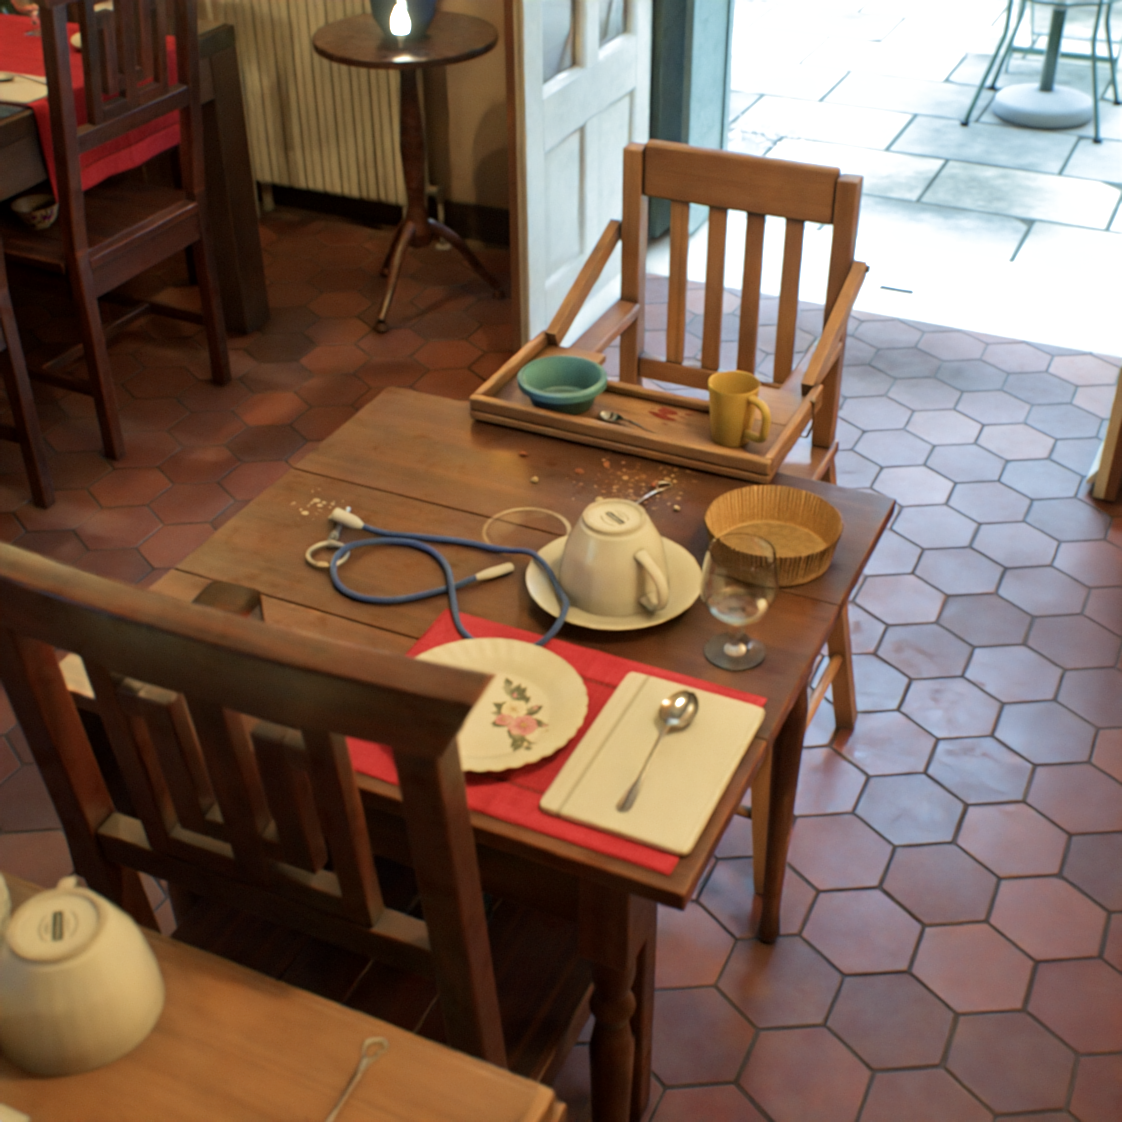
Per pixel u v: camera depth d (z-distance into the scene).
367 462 1.885
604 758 1.413
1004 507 3.182
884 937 2.217
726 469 1.837
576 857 1.323
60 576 1.143
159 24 3.075
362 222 4.522
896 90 5.532
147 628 1.098
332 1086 1.048
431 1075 1.055
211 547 1.731
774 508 1.754
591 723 1.467
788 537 1.736
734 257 4.270
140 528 3.144
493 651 1.537
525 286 3.533
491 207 4.318
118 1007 1.057
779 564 1.631
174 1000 1.110
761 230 2.126
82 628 1.137
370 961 1.587
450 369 3.731
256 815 1.249
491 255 4.308
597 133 3.685
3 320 2.954
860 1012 2.106
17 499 3.242
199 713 1.178
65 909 1.072
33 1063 1.056
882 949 2.198
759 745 1.442
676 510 1.784
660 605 1.567
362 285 4.145
